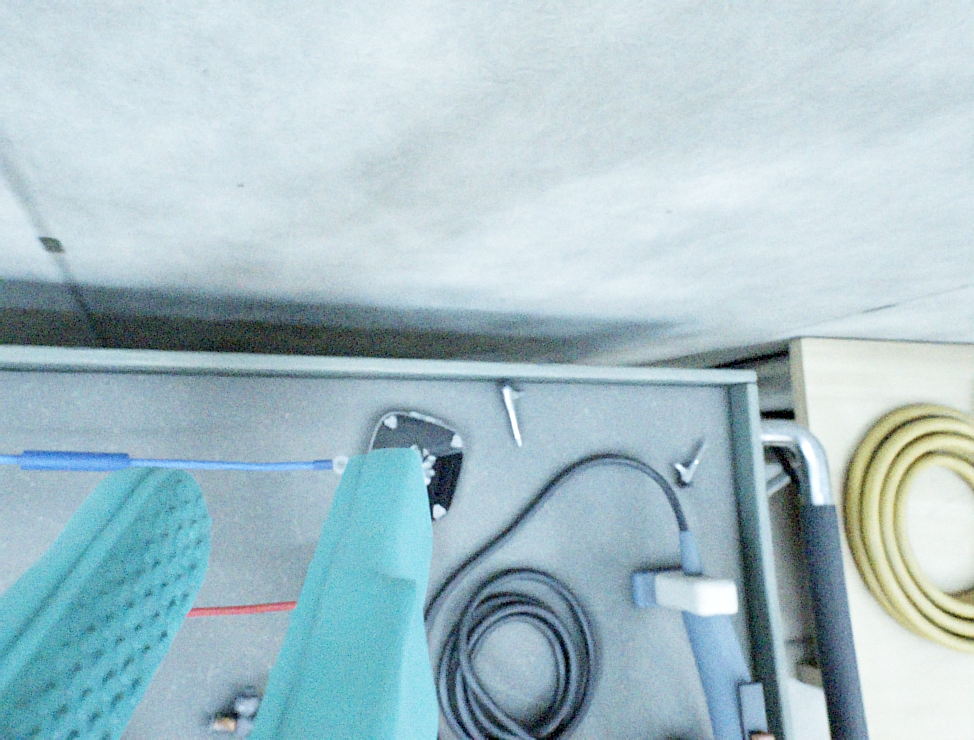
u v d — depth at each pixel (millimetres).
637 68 254
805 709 1667
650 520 603
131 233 409
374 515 109
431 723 101
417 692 94
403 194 356
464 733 519
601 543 584
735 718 511
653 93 271
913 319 703
